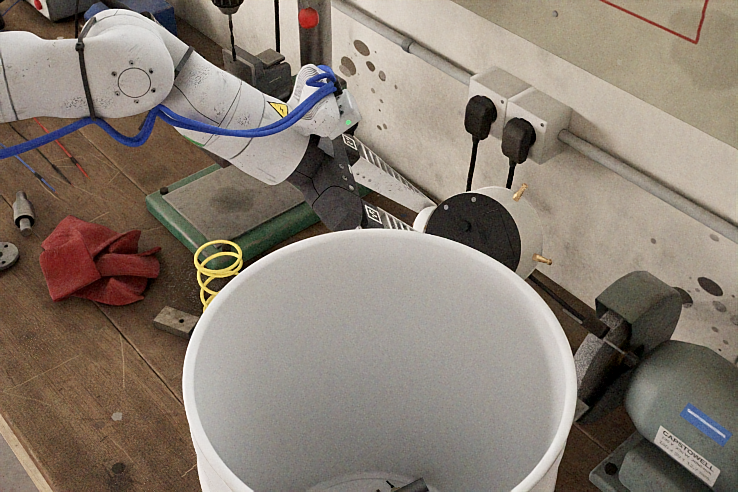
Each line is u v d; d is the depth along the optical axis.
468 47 1.167
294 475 0.959
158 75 0.689
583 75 1.035
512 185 1.226
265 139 0.770
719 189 0.959
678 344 0.924
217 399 0.742
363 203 0.825
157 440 1.044
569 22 0.976
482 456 0.893
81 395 1.092
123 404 1.082
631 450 0.959
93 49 0.670
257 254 1.276
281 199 1.323
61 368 1.123
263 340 0.796
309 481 0.987
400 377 0.899
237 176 1.362
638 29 0.910
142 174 1.417
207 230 1.269
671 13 0.871
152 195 1.332
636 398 0.915
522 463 0.799
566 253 1.204
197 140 0.760
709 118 0.892
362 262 0.796
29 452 1.040
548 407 0.714
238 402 0.795
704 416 0.863
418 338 0.855
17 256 1.258
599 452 1.040
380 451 0.987
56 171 1.414
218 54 1.693
